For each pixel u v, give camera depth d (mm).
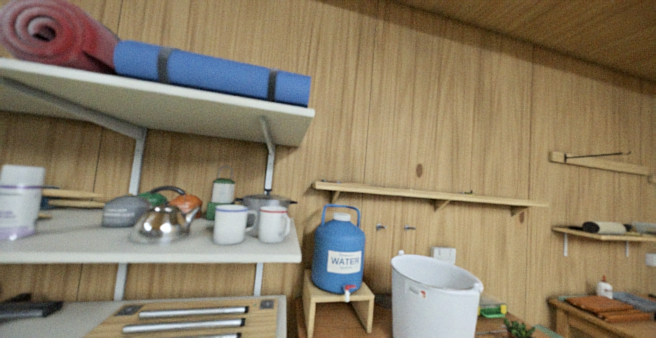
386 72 1116
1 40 419
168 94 441
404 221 1108
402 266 880
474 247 1205
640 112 1603
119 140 832
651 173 1607
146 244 467
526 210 1305
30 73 394
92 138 812
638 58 1419
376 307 936
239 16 955
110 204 571
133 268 827
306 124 580
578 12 1119
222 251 465
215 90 484
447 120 1195
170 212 512
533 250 1306
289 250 510
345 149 1048
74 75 400
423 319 634
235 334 635
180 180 876
